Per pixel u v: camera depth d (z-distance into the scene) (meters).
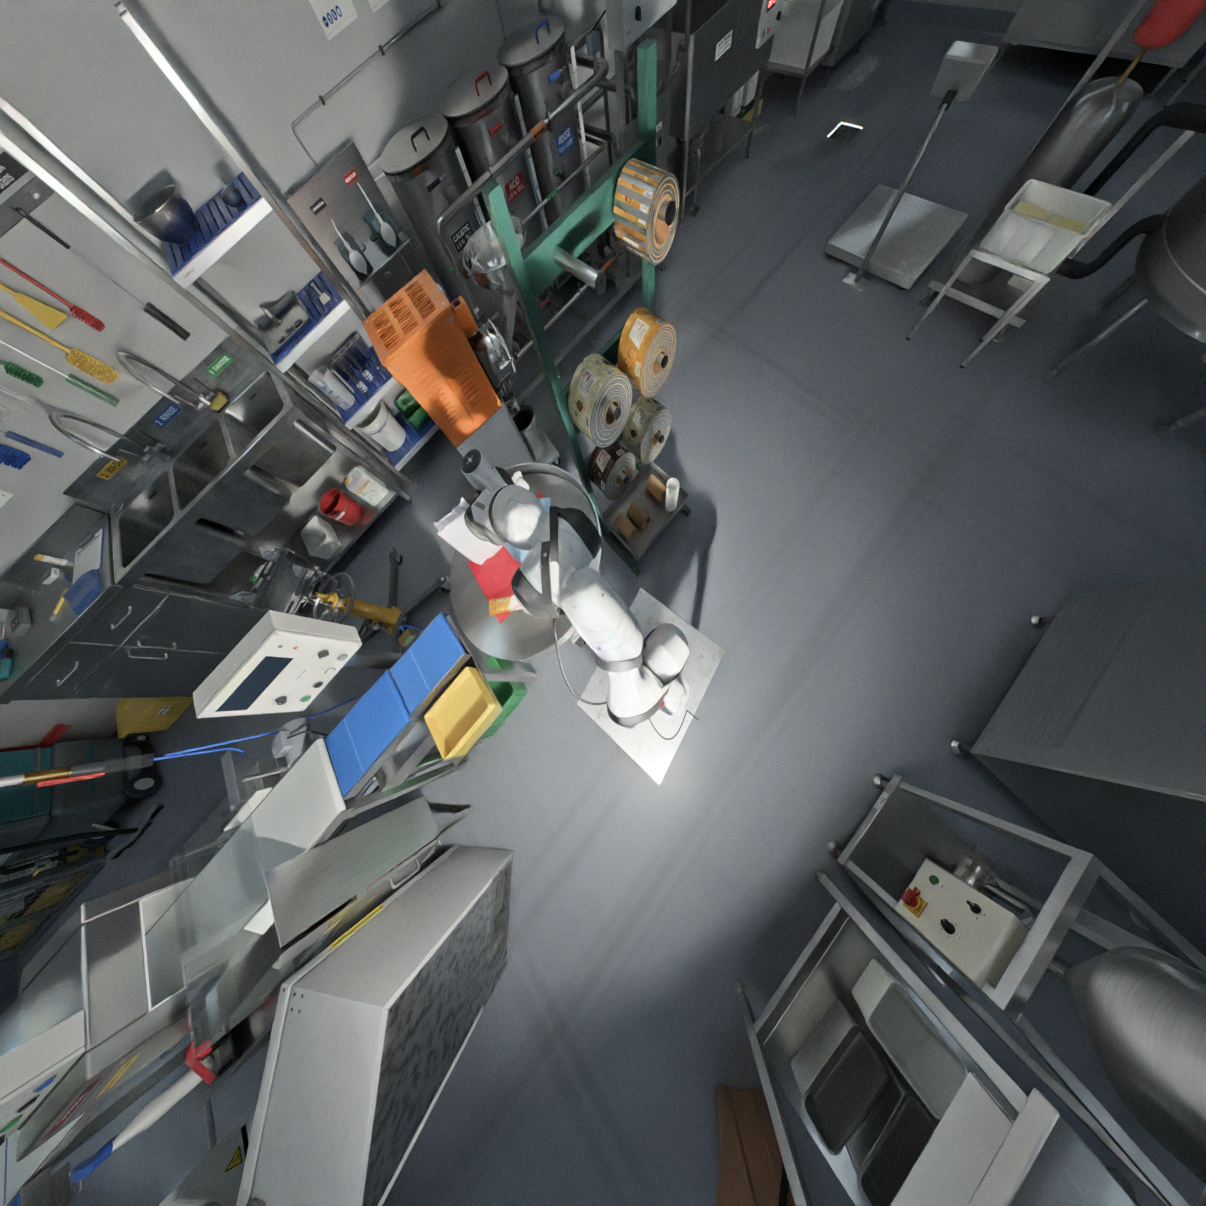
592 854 1.552
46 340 1.242
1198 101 2.091
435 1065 0.979
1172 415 1.593
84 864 1.981
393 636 2.005
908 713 1.464
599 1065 1.328
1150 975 0.592
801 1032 1.090
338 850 1.045
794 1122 1.177
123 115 1.131
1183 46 1.983
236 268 1.511
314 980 0.882
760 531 1.840
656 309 2.499
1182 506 1.477
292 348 1.533
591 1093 1.308
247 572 2.162
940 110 1.520
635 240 0.771
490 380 1.552
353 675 2.099
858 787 1.424
